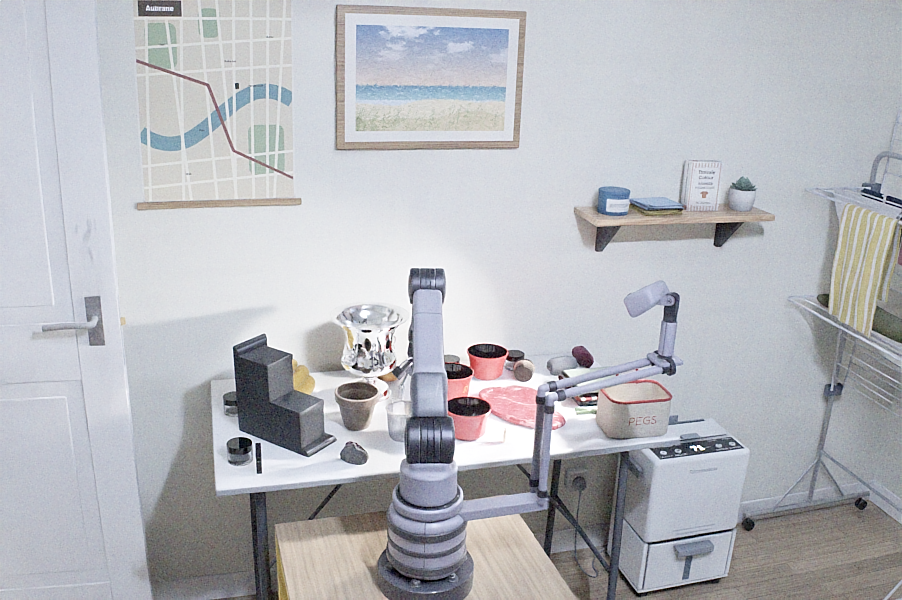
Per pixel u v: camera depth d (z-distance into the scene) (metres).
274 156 2.297
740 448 2.675
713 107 2.620
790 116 2.707
